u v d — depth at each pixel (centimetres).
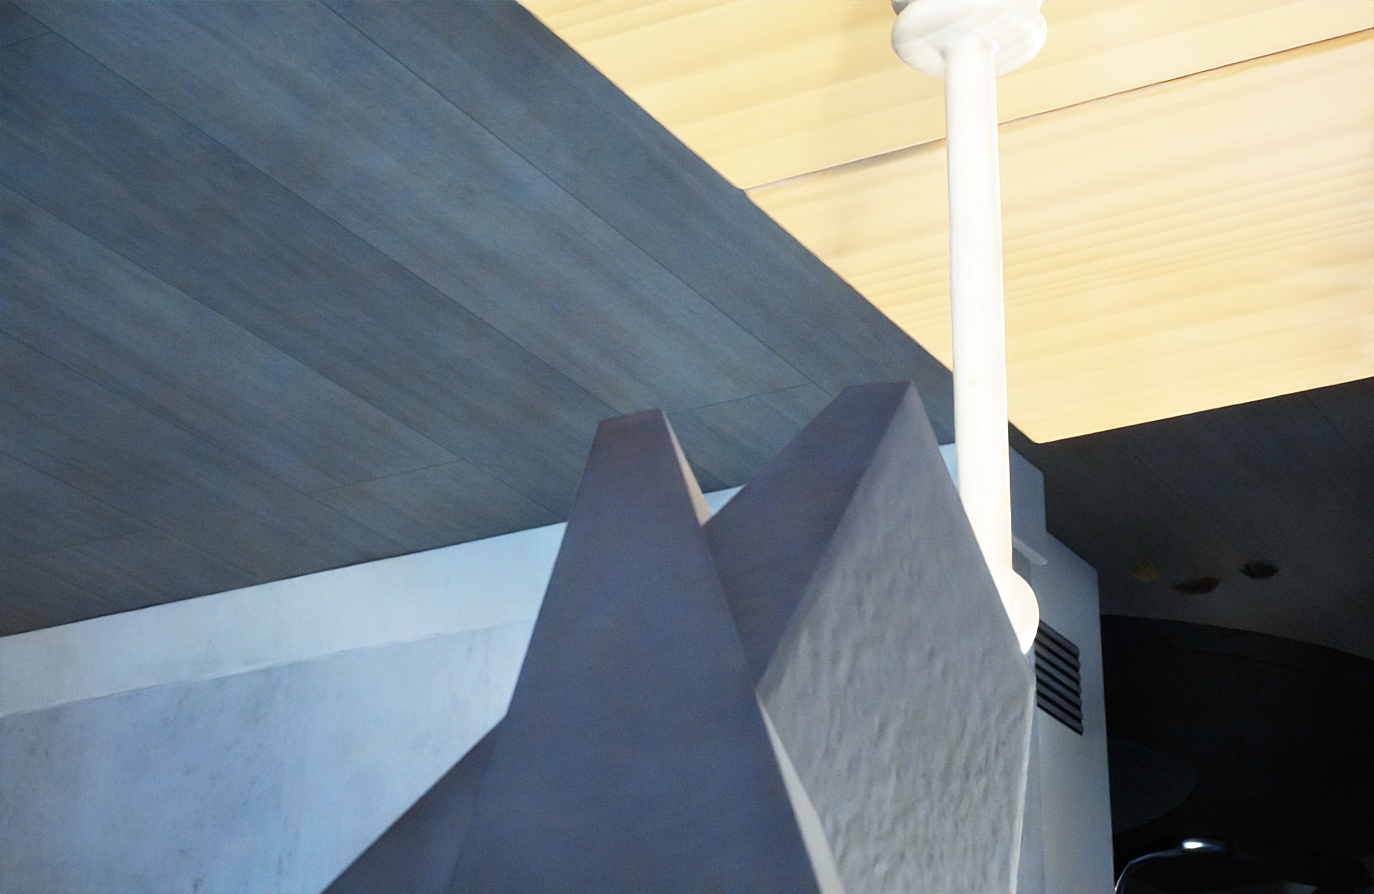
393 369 242.2
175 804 289.0
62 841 294.9
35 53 193.7
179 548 282.5
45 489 268.0
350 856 275.7
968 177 36.3
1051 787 264.2
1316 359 52.8
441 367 241.7
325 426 253.7
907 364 240.9
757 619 5.6
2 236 219.2
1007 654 6.7
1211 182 46.3
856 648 5.8
